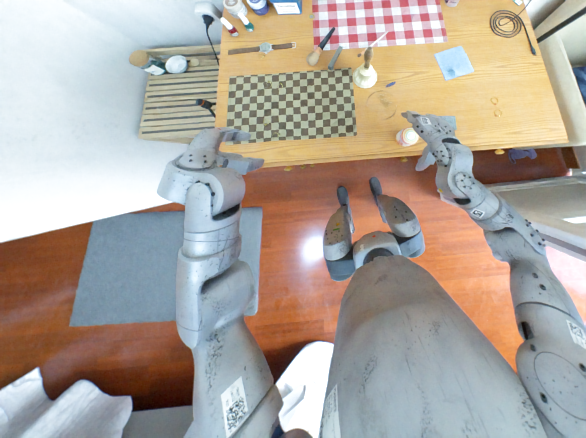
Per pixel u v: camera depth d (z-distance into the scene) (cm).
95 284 110.2
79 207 63.7
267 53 61.8
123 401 91.9
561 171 127.5
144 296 109.2
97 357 104.6
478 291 112.4
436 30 63.9
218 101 58.2
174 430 84.0
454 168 32.1
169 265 112.4
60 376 102.7
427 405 16.2
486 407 15.7
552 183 115.0
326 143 55.7
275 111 57.5
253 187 124.1
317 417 81.9
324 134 56.1
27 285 111.6
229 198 22.8
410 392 17.1
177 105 83.8
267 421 17.2
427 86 59.7
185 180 22.3
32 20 57.0
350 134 56.2
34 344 105.7
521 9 66.0
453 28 64.2
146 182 85.0
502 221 29.8
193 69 87.7
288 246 116.9
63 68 62.5
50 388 101.6
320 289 112.1
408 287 29.0
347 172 126.5
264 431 16.7
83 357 104.6
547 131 56.8
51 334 106.7
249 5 61.4
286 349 105.9
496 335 107.9
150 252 114.2
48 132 58.4
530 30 64.2
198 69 87.7
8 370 103.2
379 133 56.4
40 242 116.5
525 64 61.5
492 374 17.4
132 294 109.2
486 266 115.2
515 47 62.8
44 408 94.7
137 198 81.0
